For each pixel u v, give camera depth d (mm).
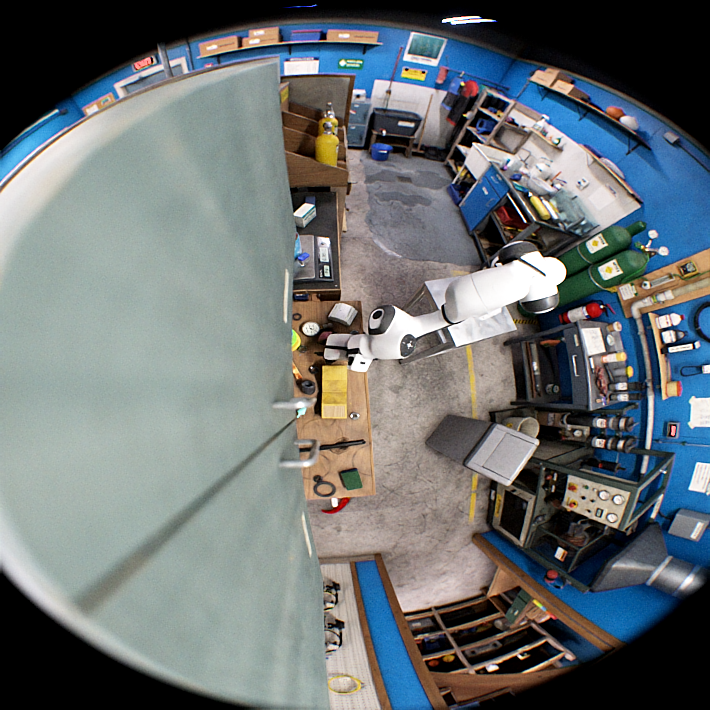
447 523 1724
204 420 106
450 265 2102
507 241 1668
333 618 768
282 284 340
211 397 117
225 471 116
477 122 1534
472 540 1699
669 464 625
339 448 887
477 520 1754
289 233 380
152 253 63
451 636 879
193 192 76
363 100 1346
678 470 576
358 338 669
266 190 197
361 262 1997
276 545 162
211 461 104
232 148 94
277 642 59
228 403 139
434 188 2299
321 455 876
